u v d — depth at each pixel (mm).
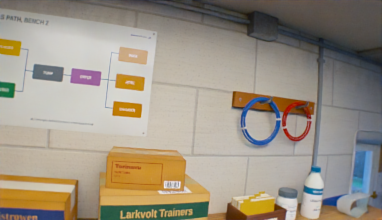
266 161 791
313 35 860
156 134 666
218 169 731
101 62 614
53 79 573
